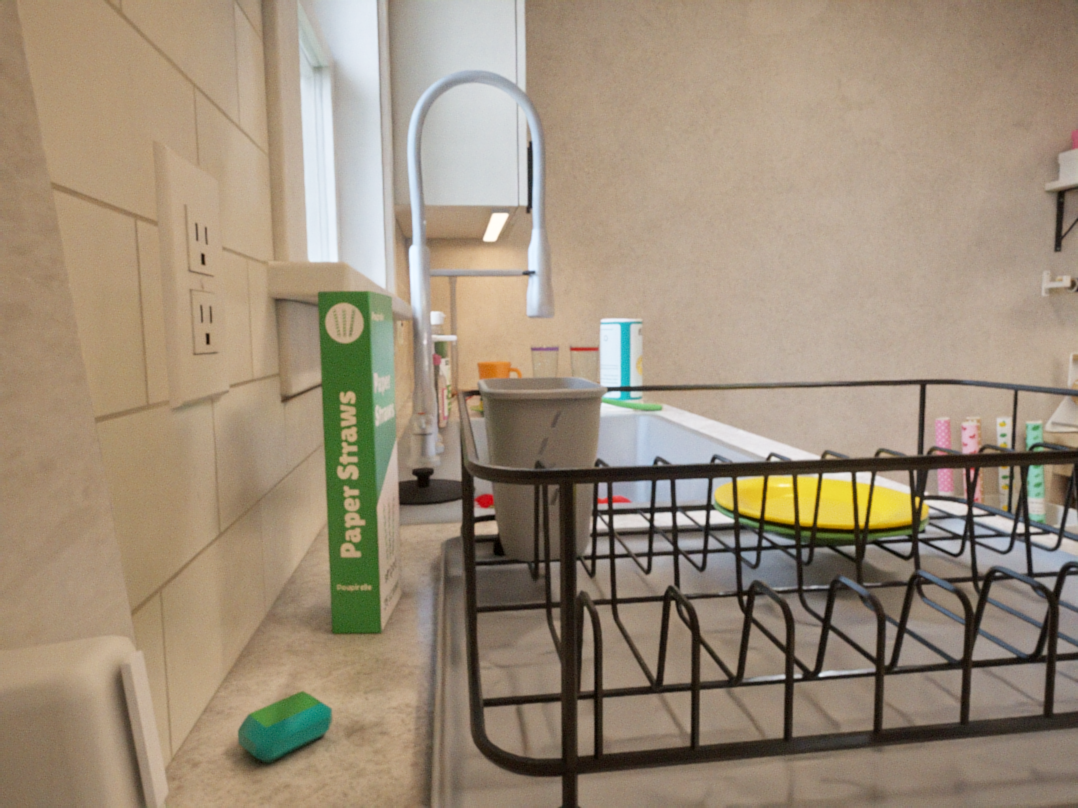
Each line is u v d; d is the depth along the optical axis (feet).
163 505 0.962
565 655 0.749
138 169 0.910
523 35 4.937
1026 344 7.695
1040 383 7.764
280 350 1.634
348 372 1.320
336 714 1.083
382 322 1.411
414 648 1.306
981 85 7.338
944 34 7.232
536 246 3.332
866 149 7.244
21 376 0.309
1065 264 7.662
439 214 5.378
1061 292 7.689
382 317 1.411
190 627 1.049
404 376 6.051
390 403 1.477
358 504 1.345
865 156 7.250
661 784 0.888
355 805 0.874
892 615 1.398
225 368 1.191
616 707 1.070
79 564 0.335
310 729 0.989
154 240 0.954
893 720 1.026
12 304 0.309
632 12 6.806
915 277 7.451
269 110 1.580
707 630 1.339
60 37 0.731
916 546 1.241
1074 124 7.515
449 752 0.946
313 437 2.015
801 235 7.244
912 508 1.247
